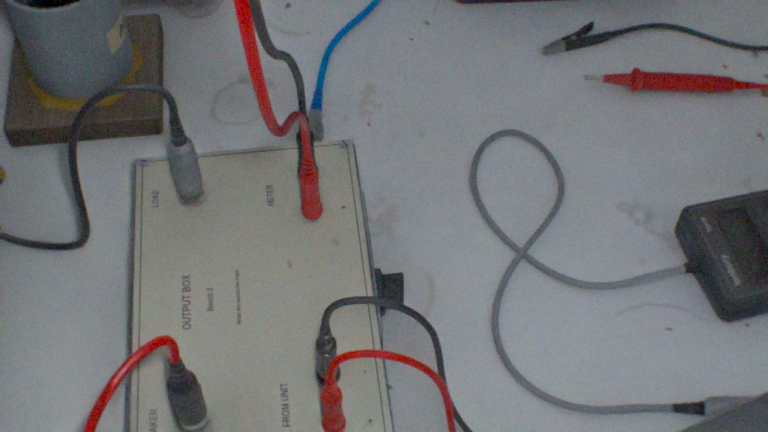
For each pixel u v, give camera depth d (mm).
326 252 542
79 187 545
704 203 622
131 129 677
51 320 601
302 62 725
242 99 704
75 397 572
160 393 494
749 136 684
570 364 584
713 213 615
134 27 720
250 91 709
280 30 744
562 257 627
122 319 601
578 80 715
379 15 754
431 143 681
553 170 667
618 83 701
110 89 491
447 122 692
